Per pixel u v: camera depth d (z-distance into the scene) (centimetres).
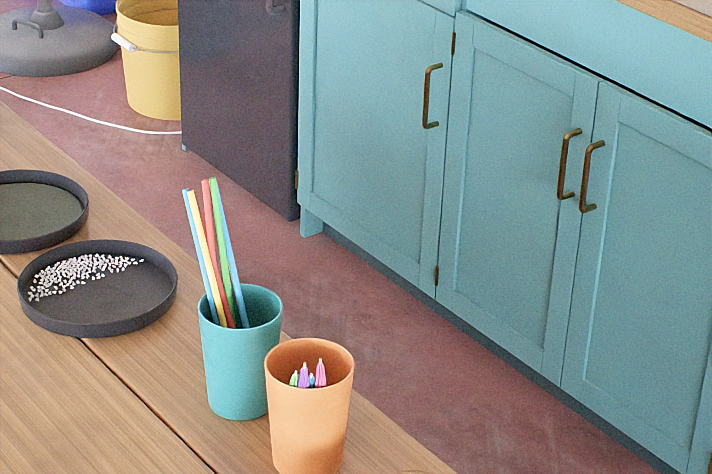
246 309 129.0
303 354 121.8
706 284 236.1
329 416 117.4
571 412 282.1
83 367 133.7
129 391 130.9
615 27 237.3
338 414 118.0
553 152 256.6
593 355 263.6
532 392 287.2
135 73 379.8
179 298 144.0
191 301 143.6
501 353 295.8
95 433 125.6
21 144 170.7
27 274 144.6
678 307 242.7
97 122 381.3
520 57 255.1
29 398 129.5
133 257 149.6
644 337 251.5
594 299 258.3
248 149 339.3
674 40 227.9
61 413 127.8
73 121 381.4
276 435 119.5
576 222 255.8
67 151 367.0
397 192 298.2
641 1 225.8
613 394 262.3
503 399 284.9
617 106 239.5
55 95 394.3
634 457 271.0
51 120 381.5
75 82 401.7
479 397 285.2
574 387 269.3
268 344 124.2
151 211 342.8
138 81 380.5
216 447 124.5
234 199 348.9
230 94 338.7
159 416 128.4
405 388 287.0
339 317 307.5
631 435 260.3
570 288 262.2
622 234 248.5
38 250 150.4
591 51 243.3
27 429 125.7
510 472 266.2
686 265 238.5
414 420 278.4
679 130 230.1
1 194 159.2
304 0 303.7
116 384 131.7
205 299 126.3
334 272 322.5
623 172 244.0
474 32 263.1
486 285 283.2
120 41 375.8
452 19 267.0
